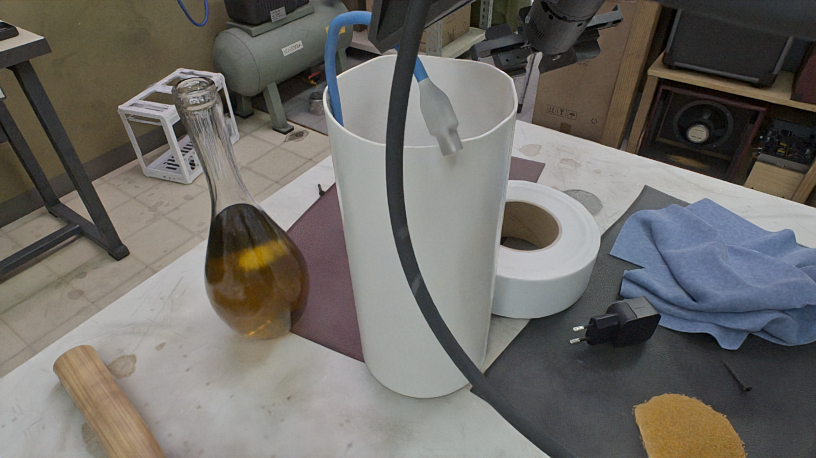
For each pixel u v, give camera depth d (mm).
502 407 181
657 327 484
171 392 443
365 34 3054
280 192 660
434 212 293
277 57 2258
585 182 663
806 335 458
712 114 1930
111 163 2200
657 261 547
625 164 692
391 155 160
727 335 470
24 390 448
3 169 1875
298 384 447
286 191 662
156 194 2082
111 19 1989
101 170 2176
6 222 1948
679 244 550
